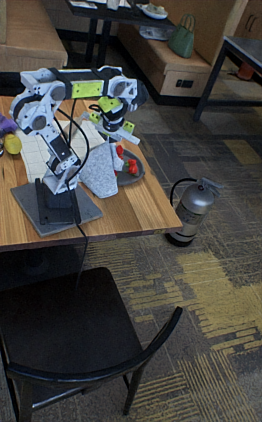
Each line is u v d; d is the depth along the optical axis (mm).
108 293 1277
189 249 2175
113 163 1238
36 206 1100
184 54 3281
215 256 2184
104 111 948
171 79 3281
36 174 1226
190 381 1592
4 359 1291
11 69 2744
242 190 2763
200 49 3436
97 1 2901
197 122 3403
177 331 1755
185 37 3232
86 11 2649
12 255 1813
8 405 1360
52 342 1103
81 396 1442
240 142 3319
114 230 1125
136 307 1797
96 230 1107
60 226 1065
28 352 1065
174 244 2152
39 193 1129
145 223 1181
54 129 879
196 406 1521
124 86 912
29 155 1291
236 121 3622
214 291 1988
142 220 1188
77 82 823
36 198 1124
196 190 1933
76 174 995
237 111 3804
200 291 1965
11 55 2674
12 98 1541
